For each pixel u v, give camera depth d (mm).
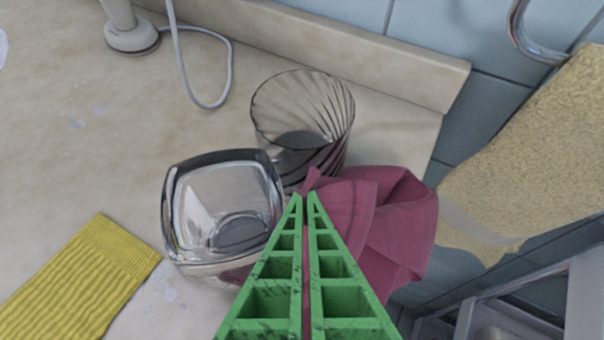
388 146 327
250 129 339
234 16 381
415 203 258
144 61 394
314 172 169
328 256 99
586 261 372
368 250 245
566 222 313
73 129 339
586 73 205
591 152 245
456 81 310
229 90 368
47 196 297
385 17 315
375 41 322
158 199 296
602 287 334
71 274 255
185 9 412
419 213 253
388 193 276
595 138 232
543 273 452
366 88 370
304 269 169
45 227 281
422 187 296
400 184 297
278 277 102
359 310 85
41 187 302
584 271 368
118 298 246
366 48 329
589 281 354
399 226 239
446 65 304
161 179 307
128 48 390
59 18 440
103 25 432
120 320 243
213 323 242
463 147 396
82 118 347
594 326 323
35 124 342
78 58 397
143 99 361
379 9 311
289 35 364
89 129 339
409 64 320
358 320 72
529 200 304
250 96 363
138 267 258
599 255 356
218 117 347
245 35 397
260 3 356
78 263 260
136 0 444
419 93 341
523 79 297
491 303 644
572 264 392
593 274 353
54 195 298
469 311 616
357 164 316
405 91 348
